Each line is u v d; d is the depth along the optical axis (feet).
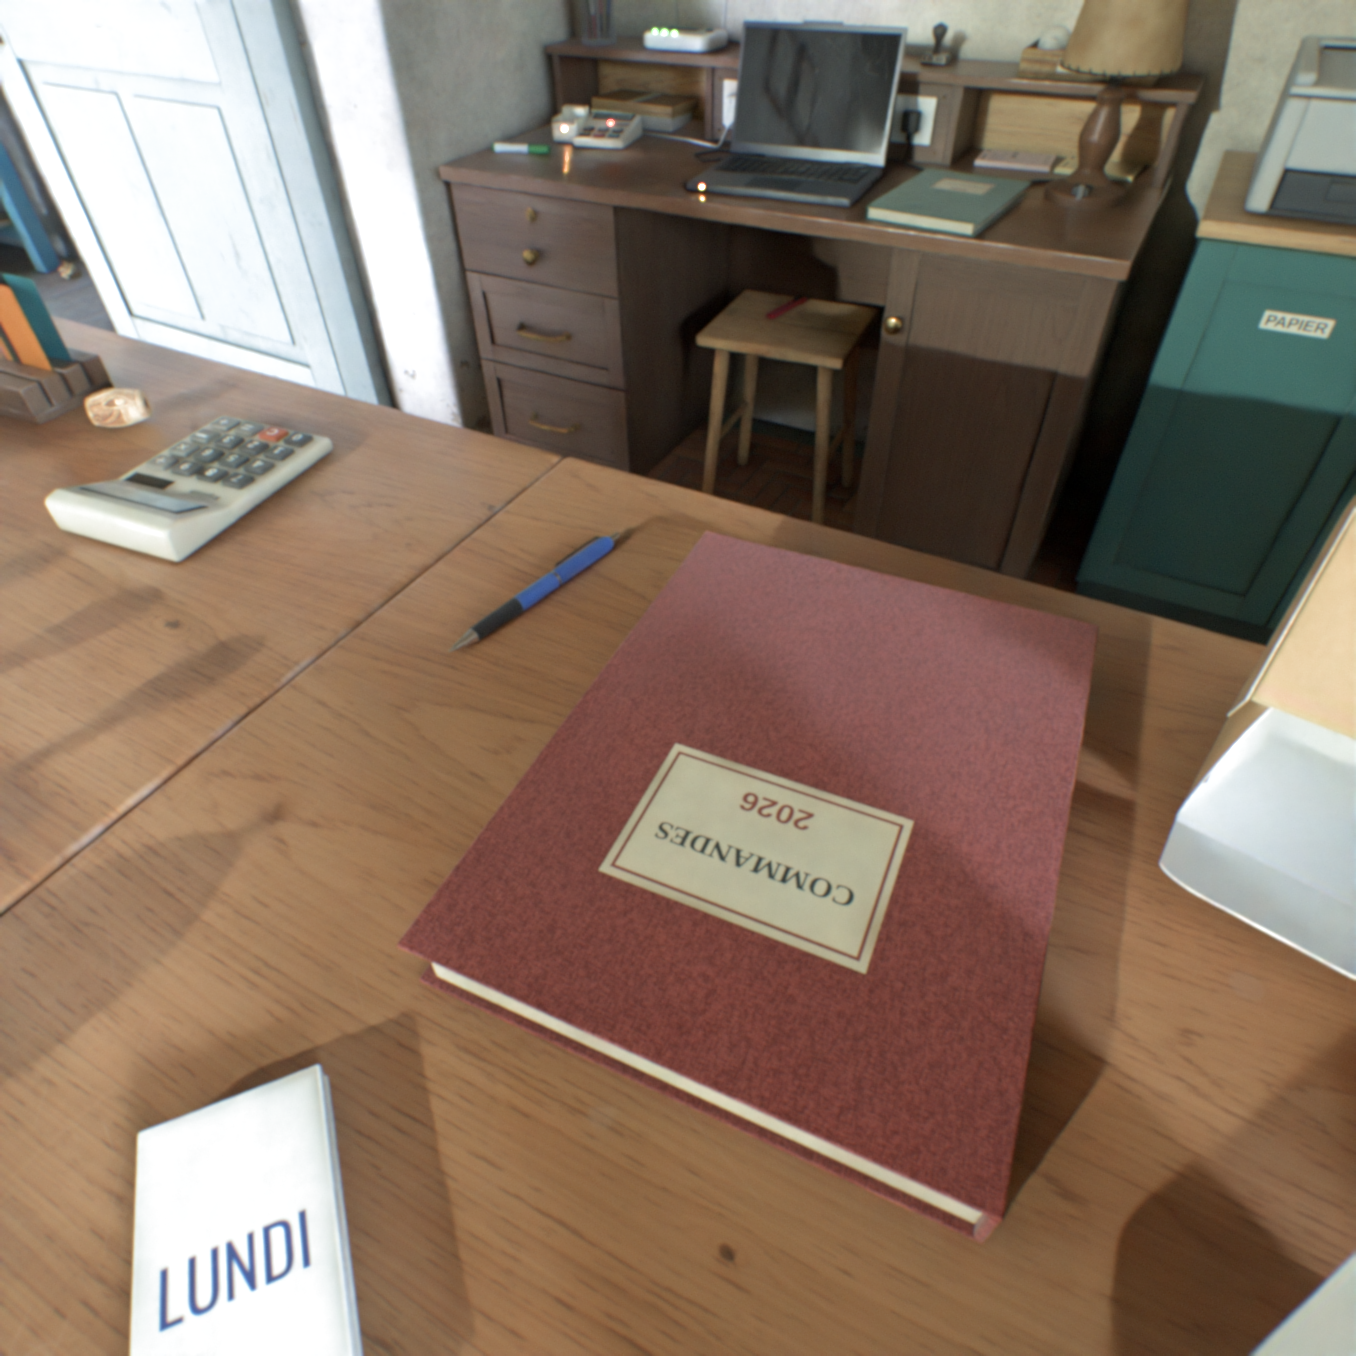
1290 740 1.399
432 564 1.825
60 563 1.834
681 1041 0.990
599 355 6.595
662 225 6.379
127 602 1.734
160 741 1.459
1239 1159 0.971
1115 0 4.545
